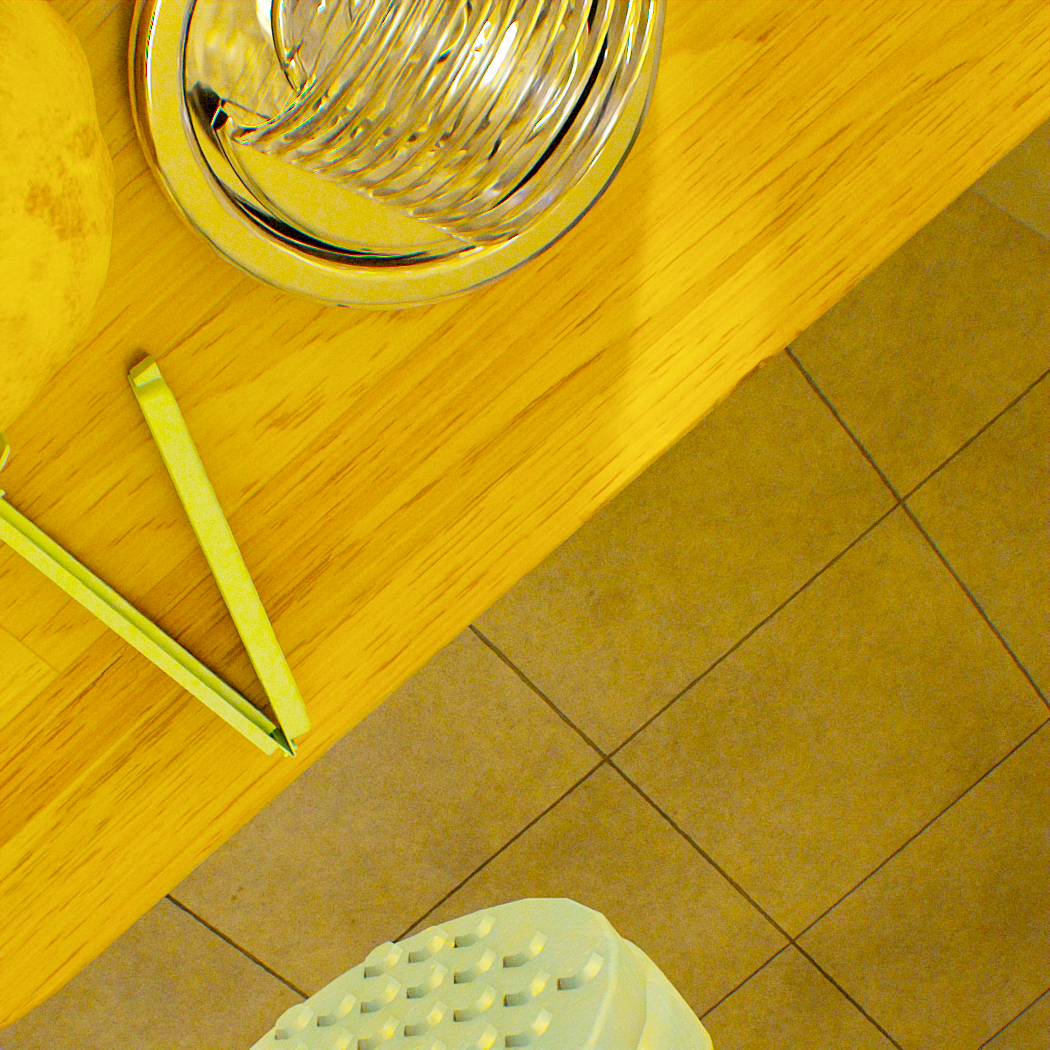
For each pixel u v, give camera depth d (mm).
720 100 460
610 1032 116
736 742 1812
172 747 509
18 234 347
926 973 2073
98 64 409
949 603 1807
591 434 499
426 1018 129
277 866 1719
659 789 1812
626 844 1835
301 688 512
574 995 120
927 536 1756
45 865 516
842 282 498
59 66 348
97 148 363
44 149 345
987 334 1659
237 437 468
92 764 504
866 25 461
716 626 1733
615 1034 117
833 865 1939
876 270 1589
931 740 1892
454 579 509
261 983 1783
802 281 495
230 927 1738
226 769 518
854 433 1670
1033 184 1307
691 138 463
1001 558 1799
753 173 474
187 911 1713
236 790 523
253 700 509
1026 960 2118
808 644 1778
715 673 1761
